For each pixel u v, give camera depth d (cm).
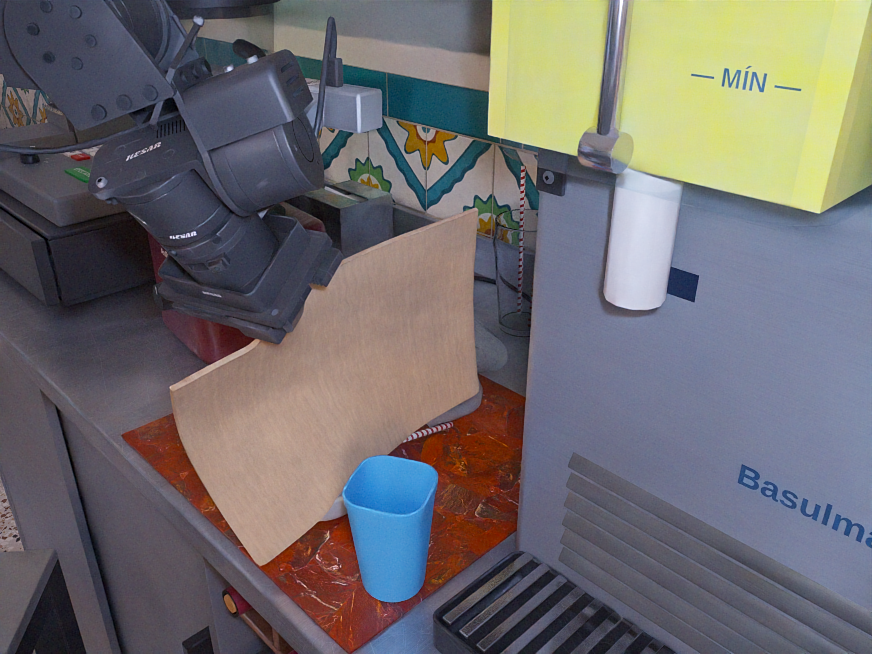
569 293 48.2
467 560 64.2
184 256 45.5
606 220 44.4
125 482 96.3
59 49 38.2
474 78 107.6
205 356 91.6
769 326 39.3
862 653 41.0
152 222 43.0
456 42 107.9
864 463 38.1
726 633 47.8
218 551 66.0
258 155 40.6
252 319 48.0
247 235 46.5
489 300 109.7
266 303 47.2
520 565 57.7
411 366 70.1
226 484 60.6
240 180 41.3
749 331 40.2
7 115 261.6
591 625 56.1
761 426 41.5
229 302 48.2
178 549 89.3
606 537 52.7
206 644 87.1
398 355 68.5
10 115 259.3
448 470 74.8
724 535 45.5
